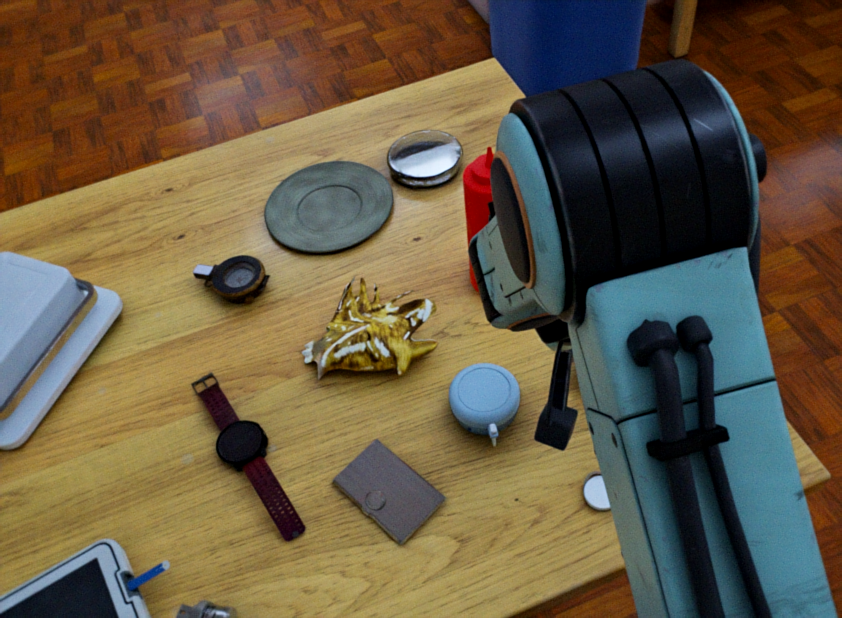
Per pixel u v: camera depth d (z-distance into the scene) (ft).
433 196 3.266
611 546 2.278
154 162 7.590
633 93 0.696
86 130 8.022
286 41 8.686
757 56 7.696
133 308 3.041
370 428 2.603
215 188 3.433
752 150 0.688
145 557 2.398
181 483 2.545
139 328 2.974
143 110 8.141
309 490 2.484
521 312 1.403
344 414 2.647
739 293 0.688
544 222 0.683
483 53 8.178
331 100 7.931
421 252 3.075
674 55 7.760
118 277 3.153
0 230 3.400
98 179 7.513
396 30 8.608
